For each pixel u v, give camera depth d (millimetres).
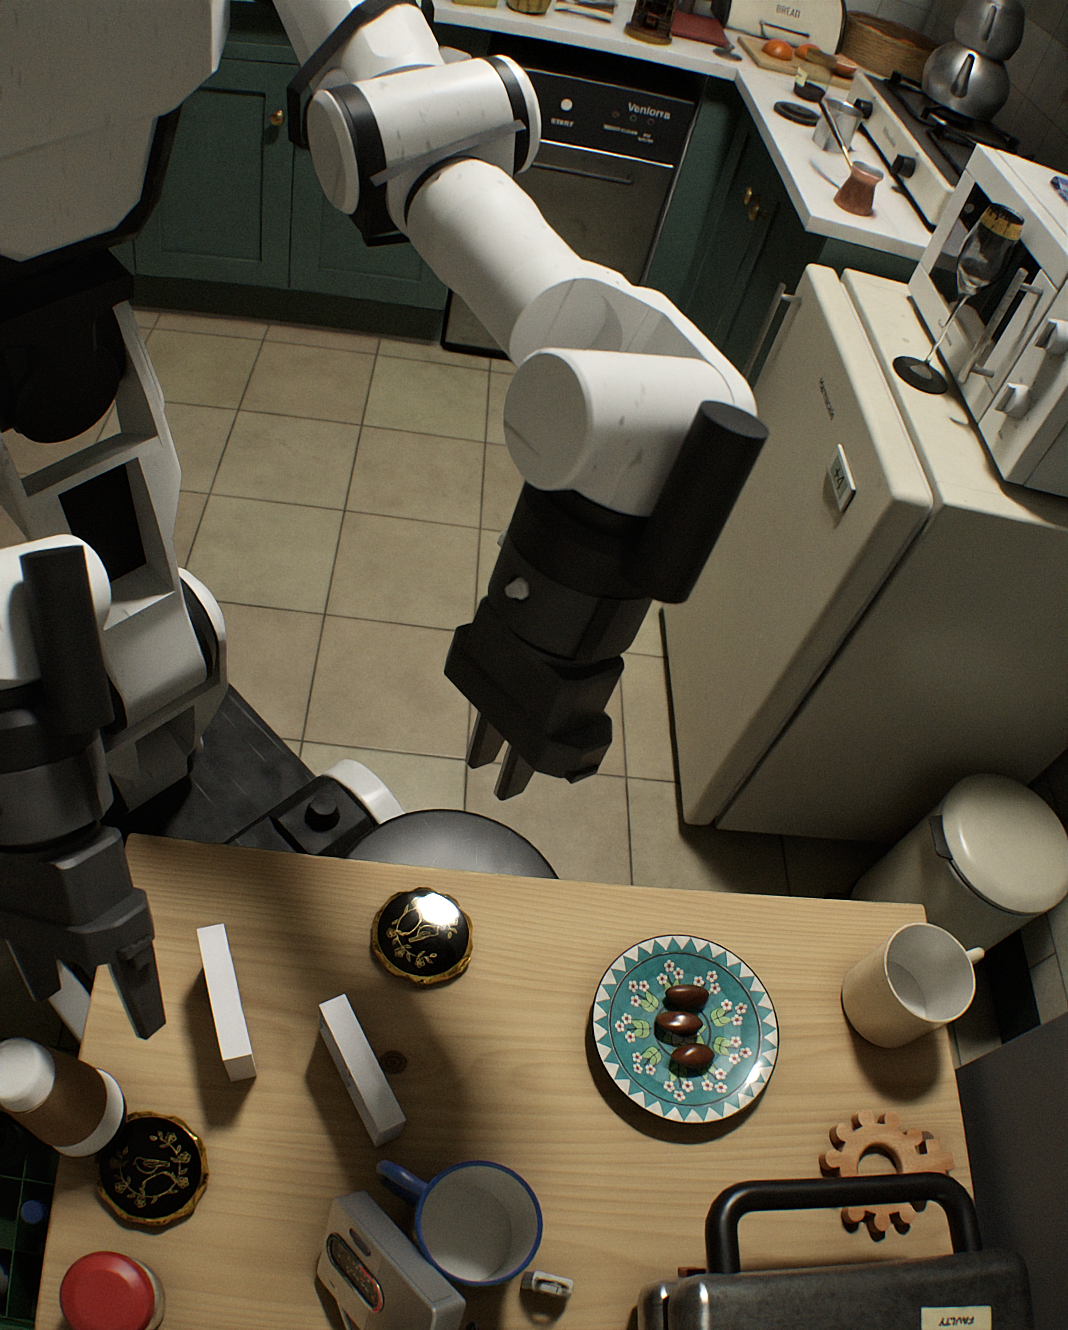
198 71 552
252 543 1951
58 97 493
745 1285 525
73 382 745
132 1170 585
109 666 915
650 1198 651
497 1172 574
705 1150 680
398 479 2144
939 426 1157
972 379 1167
